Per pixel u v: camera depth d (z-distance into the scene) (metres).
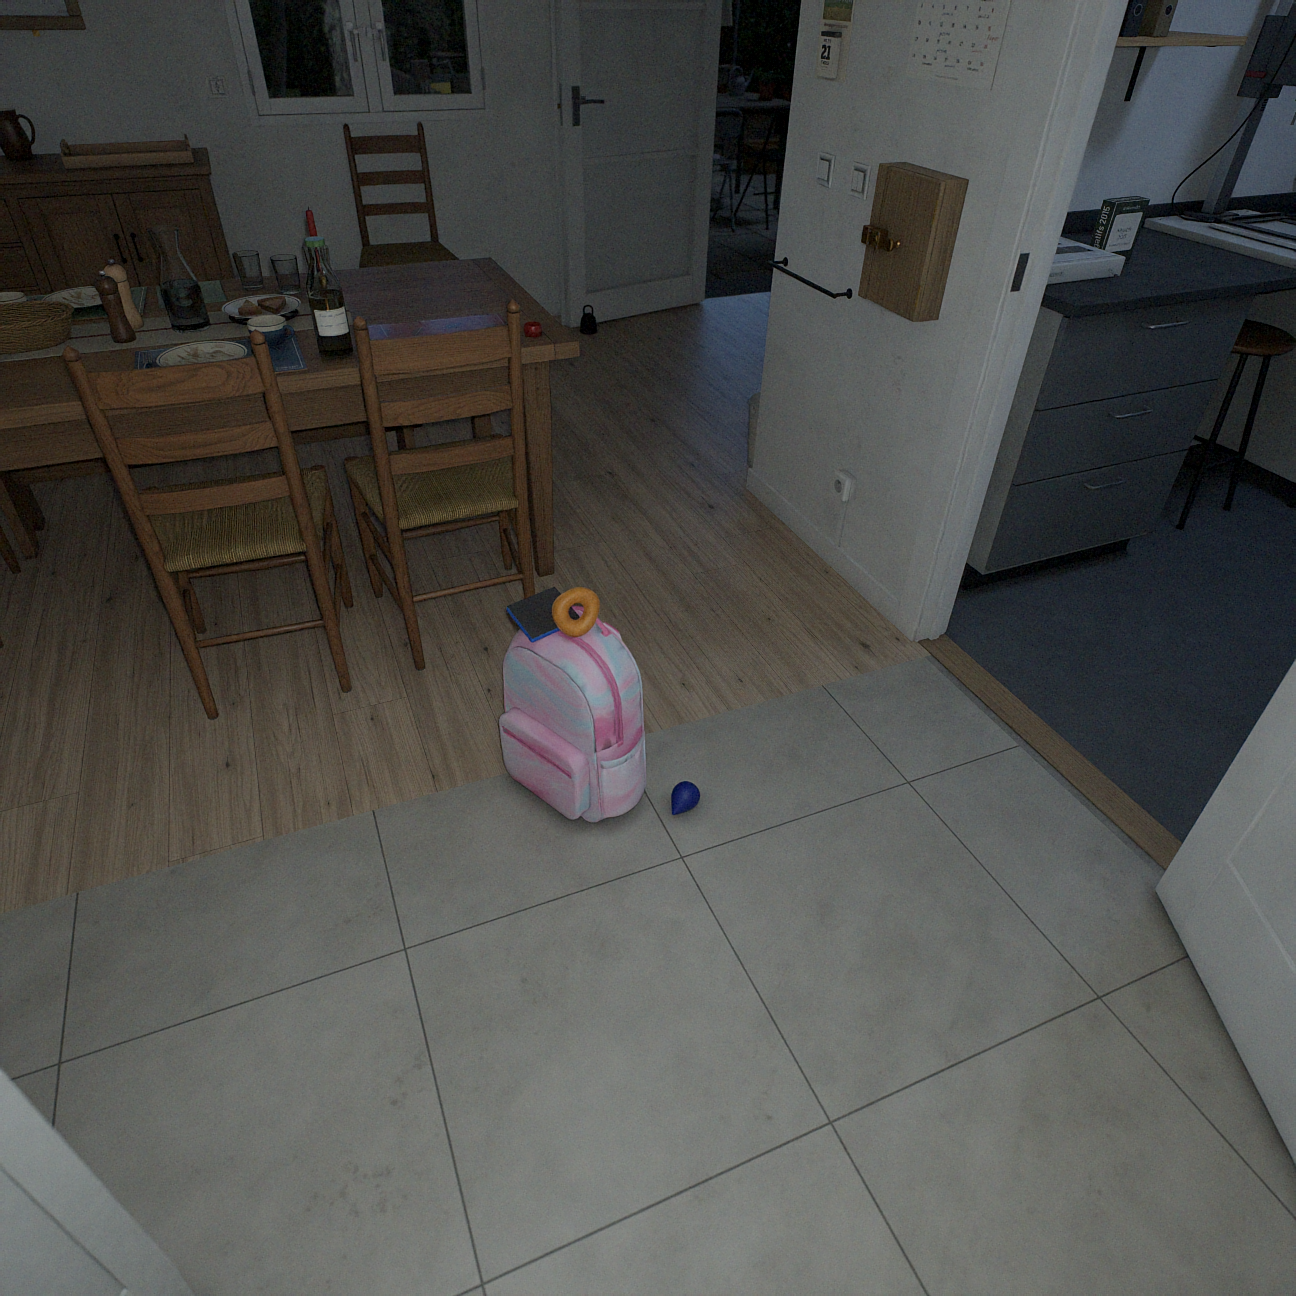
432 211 4.221
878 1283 1.291
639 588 2.729
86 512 3.038
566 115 4.069
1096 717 2.287
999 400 2.094
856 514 2.668
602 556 2.873
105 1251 1.013
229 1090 1.494
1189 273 2.389
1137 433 2.534
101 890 1.809
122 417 2.054
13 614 2.560
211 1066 1.526
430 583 2.729
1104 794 2.068
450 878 1.849
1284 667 2.469
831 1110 1.487
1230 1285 1.298
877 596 2.642
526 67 4.124
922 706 2.313
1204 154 2.796
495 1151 1.425
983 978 1.688
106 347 2.202
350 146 3.988
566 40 3.898
